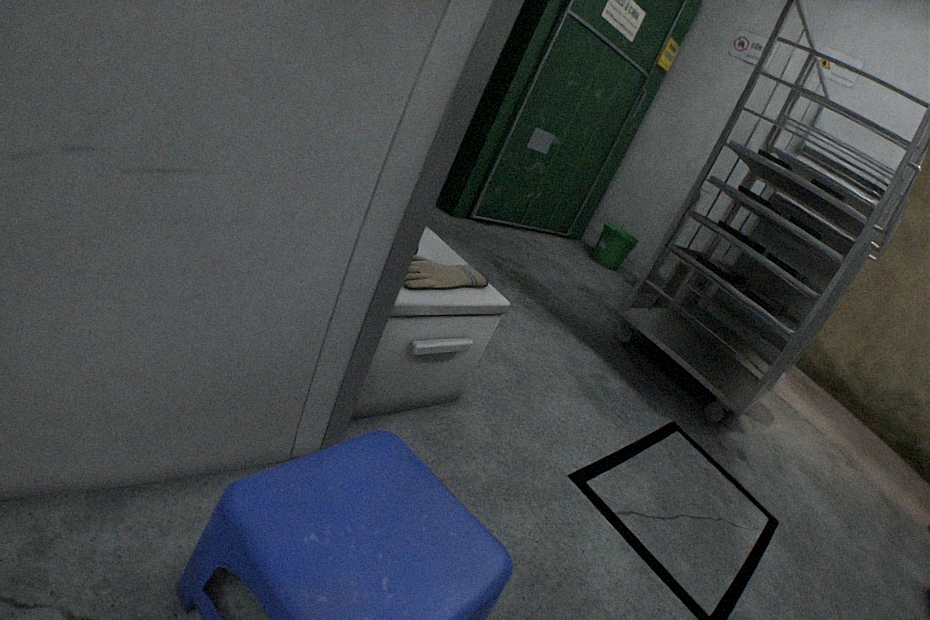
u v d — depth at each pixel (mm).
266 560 394
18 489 495
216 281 533
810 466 1751
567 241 3213
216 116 421
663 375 1899
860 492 1746
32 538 472
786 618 905
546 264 2523
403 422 1041
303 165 513
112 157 379
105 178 386
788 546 1176
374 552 451
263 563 392
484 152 2406
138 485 633
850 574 1152
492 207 2673
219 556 438
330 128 505
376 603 402
